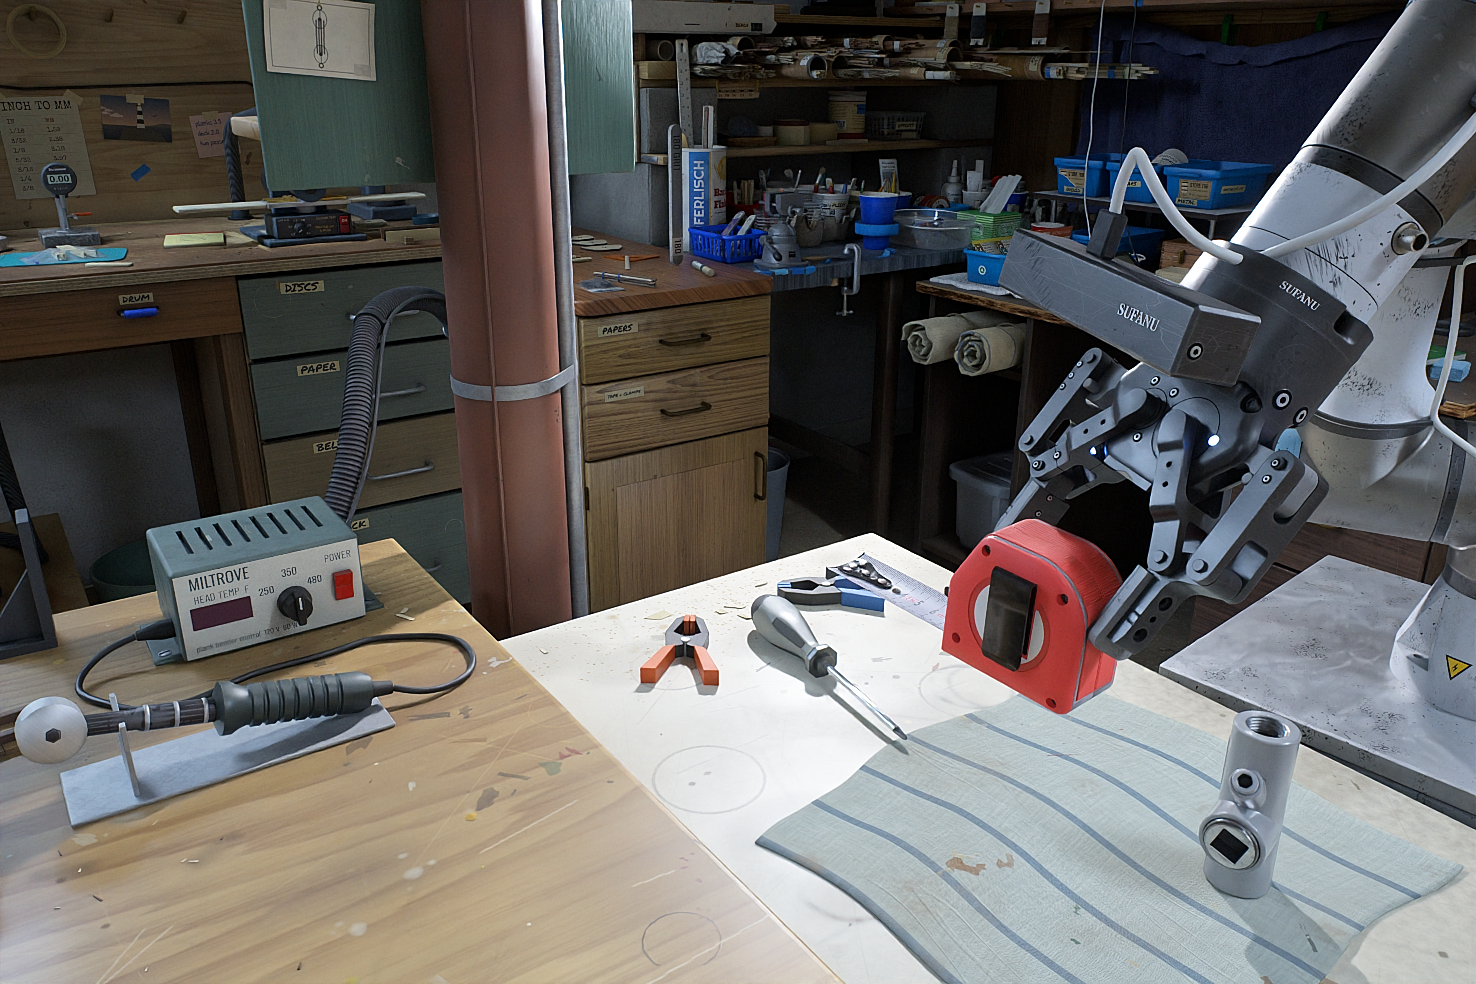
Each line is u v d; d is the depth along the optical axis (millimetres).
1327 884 621
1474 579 788
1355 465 785
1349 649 885
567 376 969
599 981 528
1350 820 673
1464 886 622
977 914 598
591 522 2186
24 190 2216
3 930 556
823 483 3420
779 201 2359
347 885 587
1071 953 572
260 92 828
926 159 3147
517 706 751
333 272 2018
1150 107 2820
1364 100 437
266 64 825
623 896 581
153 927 558
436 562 2295
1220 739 753
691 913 570
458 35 821
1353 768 769
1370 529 816
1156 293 399
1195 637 2135
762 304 2267
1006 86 3324
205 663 801
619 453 2175
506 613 987
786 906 604
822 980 529
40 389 2358
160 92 2301
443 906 573
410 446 2199
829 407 3658
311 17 831
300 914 567
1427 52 425
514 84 841
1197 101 2720
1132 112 2853
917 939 579
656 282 2200
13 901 575
